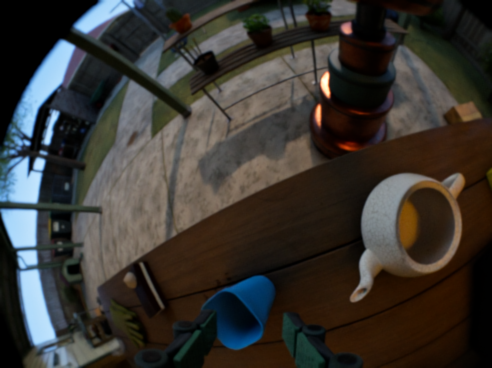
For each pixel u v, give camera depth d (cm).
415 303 19.0
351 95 49.7
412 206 18.6
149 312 26.2
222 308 18.6
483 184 14.8
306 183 22.7
